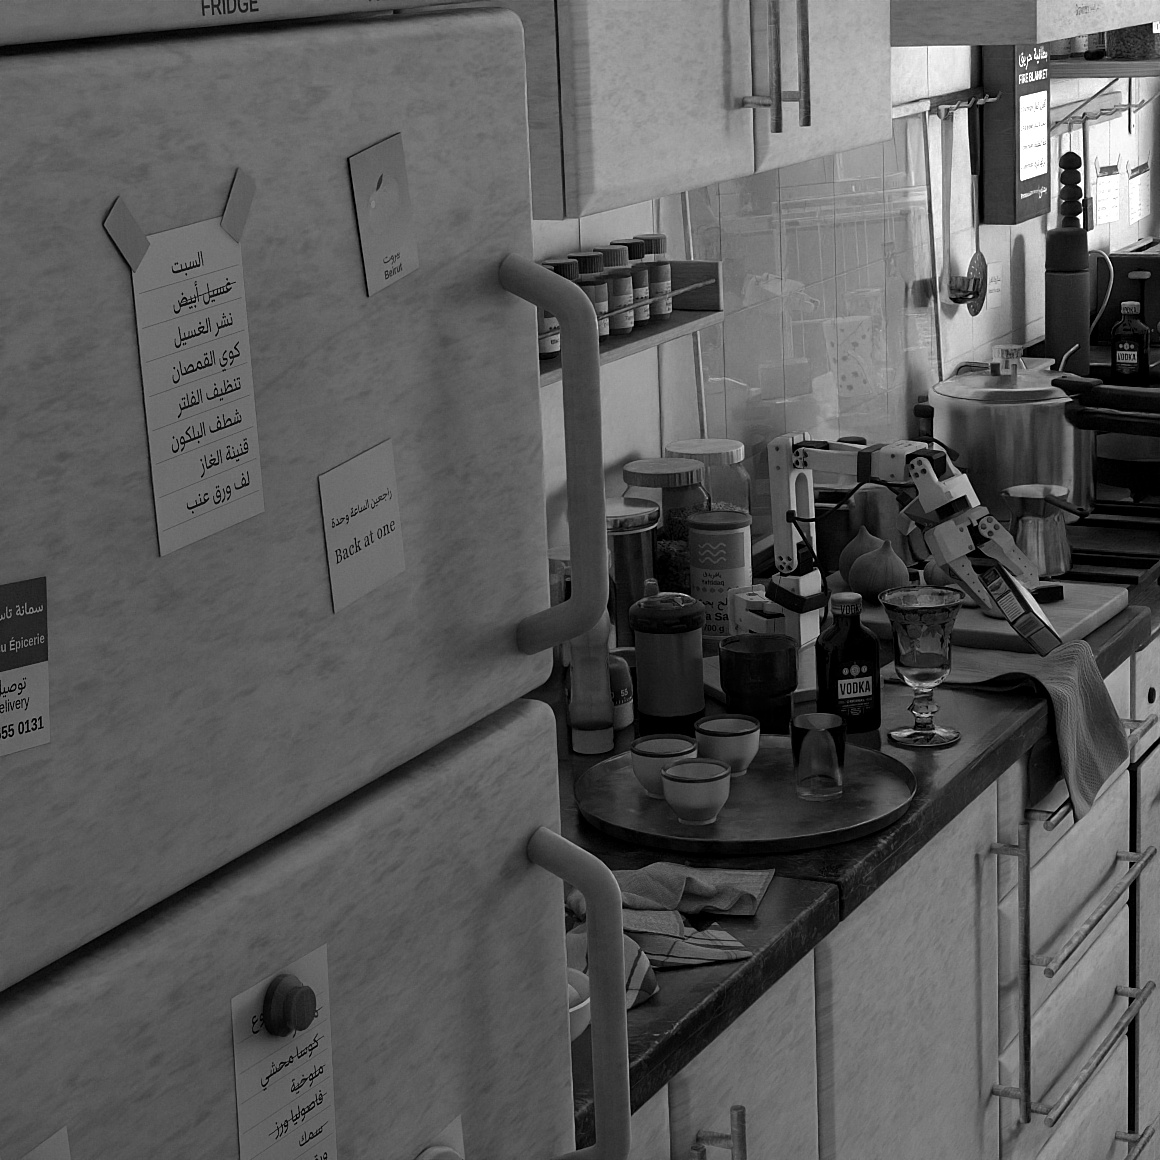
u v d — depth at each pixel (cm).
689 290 324.8
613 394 328.4
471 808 157.7
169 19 127.1
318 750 142.3
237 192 132.0
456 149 151.0
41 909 122.1
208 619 132.4
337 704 143.6
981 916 275.1
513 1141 165.3
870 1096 249.0
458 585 154.6
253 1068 138.6
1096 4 331.6
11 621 118.6
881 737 273.0
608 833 247.0
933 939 262.1
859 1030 245.2
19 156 117.2
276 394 136.4
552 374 293.2
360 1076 148.4
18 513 118.7
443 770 155.1
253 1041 138.4
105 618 124.9
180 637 130.4
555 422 315.2
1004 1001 285.3
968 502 278.2
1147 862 317.4
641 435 336.2
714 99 264.1
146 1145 130.6
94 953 128.0
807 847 240.8
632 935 218.4
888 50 305.5
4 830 119.3
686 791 245.7
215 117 130.1
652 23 250.6
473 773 157.6
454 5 241.9
